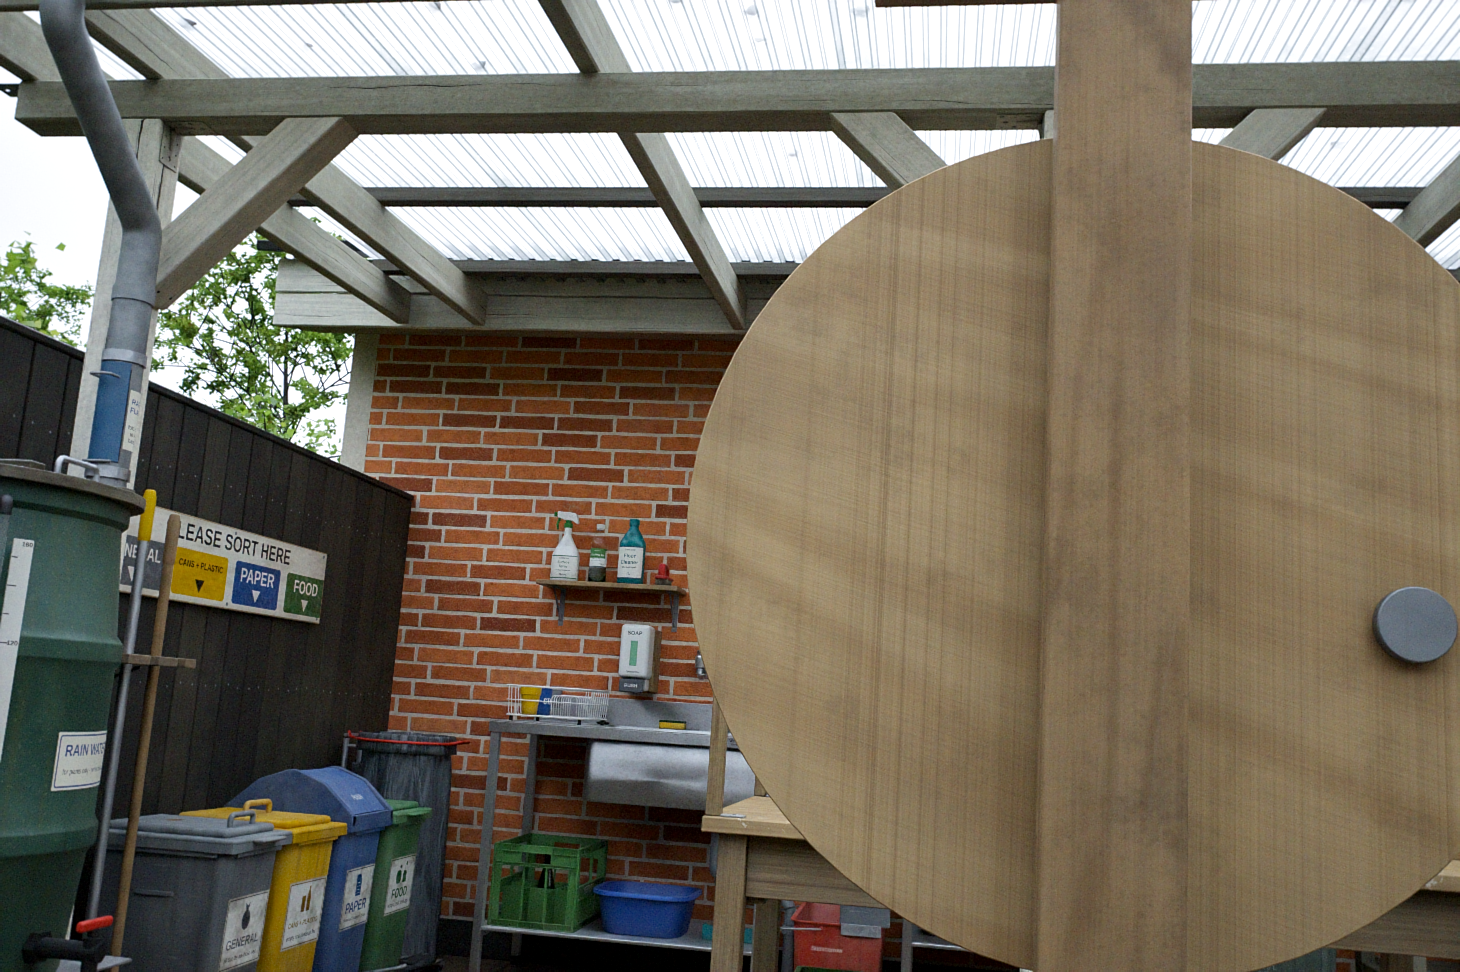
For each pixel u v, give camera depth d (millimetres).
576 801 4920
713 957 2500
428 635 5122
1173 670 838
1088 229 896
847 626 937
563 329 4834
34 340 3047
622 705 4945
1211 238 946
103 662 2166
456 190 3902
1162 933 811
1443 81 2414
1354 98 2434
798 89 2608
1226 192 950
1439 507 890
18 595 2002
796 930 4134
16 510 2038
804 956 4112
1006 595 924
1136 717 836
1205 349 932
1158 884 817
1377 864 857
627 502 5097
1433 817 857
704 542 964
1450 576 881
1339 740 874
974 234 973
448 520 5194
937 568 934
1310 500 903
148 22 2787
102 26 2639
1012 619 920
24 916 2025
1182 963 807
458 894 4926
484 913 4411
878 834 908
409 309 4921
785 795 923
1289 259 934
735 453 972
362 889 3852
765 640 944
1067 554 860
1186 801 823
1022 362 951
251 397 24417
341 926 3726
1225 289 938
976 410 950
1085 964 815
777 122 2652
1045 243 964
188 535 3656
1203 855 874
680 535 5038
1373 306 920
